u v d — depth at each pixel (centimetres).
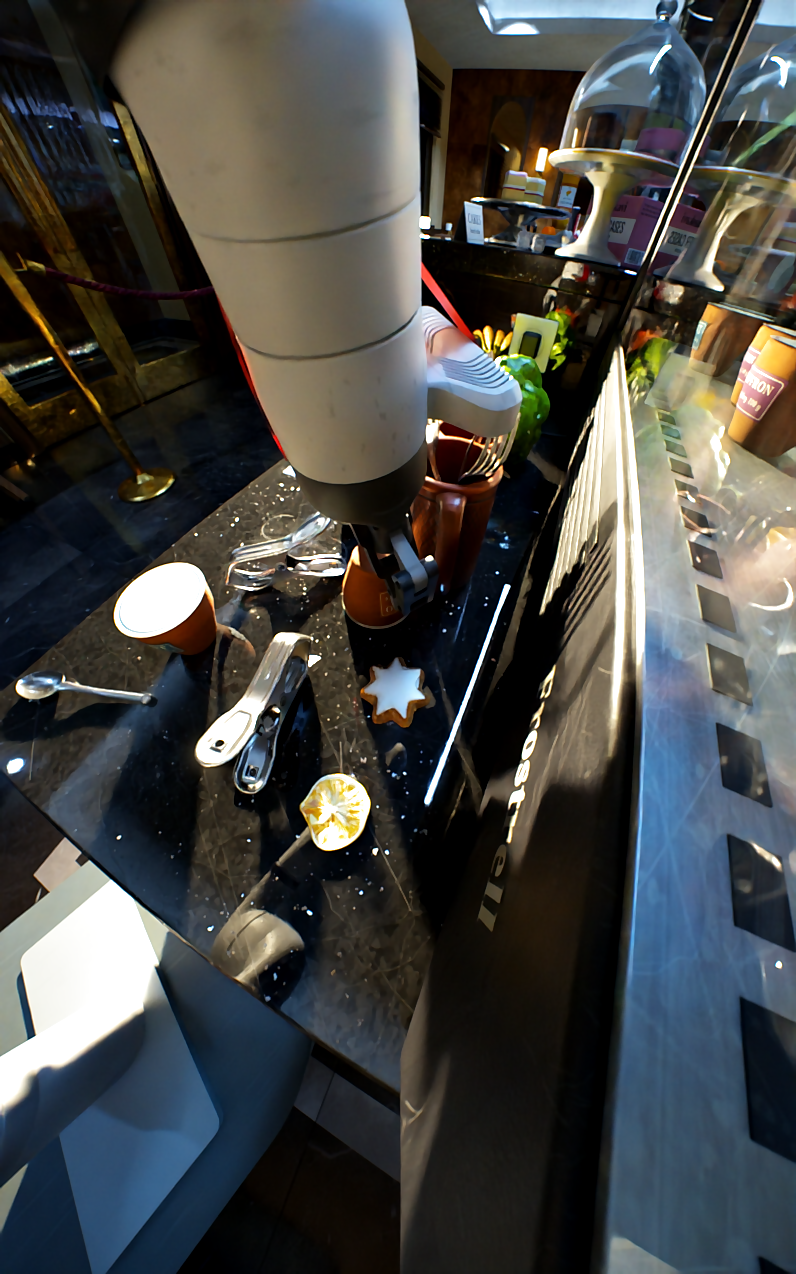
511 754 18.0
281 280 6.8
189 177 5.4
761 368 17.2
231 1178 28.0
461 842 20.4
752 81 253.4
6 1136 19.7
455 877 19.2
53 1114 22.8
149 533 126.7
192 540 34.6
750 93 261.9
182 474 153.0
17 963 35.6
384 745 23.8
